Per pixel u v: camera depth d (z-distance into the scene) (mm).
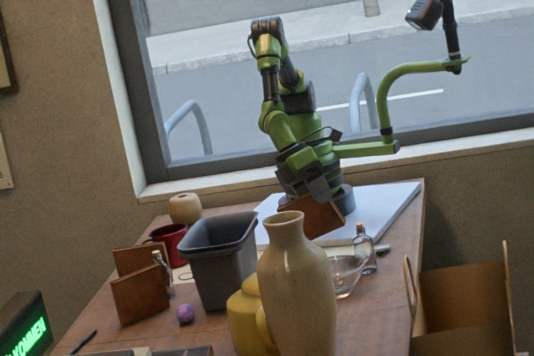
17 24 3051
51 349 3289
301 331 1827
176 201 2944
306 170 2388
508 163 2965
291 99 2686
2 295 3266
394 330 2056
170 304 2412
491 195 2993
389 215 2661
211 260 2284
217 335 2195
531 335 3076
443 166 2991
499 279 2116
